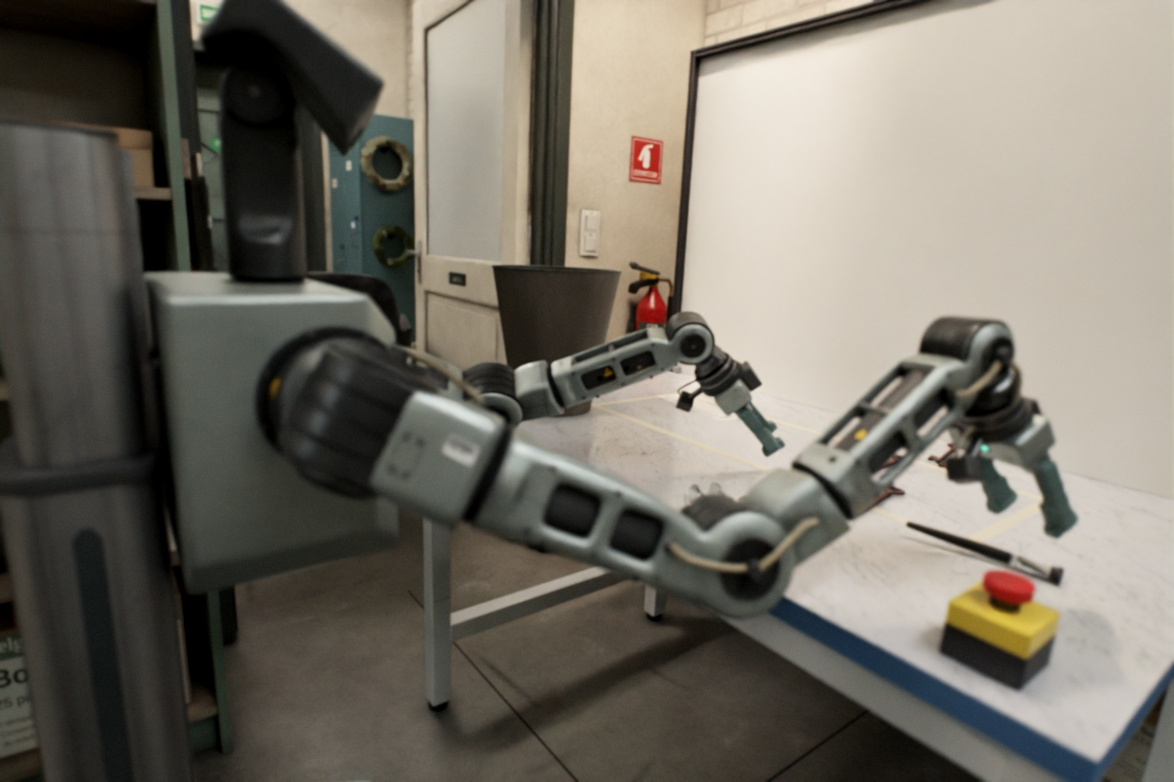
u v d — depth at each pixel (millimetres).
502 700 1627
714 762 1460
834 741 1539
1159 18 984
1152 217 1015
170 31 1113
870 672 626
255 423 535
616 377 957
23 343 500
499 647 1839
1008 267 1184
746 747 1509
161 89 1149
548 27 2056
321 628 1886
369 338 576
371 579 2167
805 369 1547
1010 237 1177
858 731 1575
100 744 571
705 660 1824
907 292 1336
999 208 1186
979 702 537
